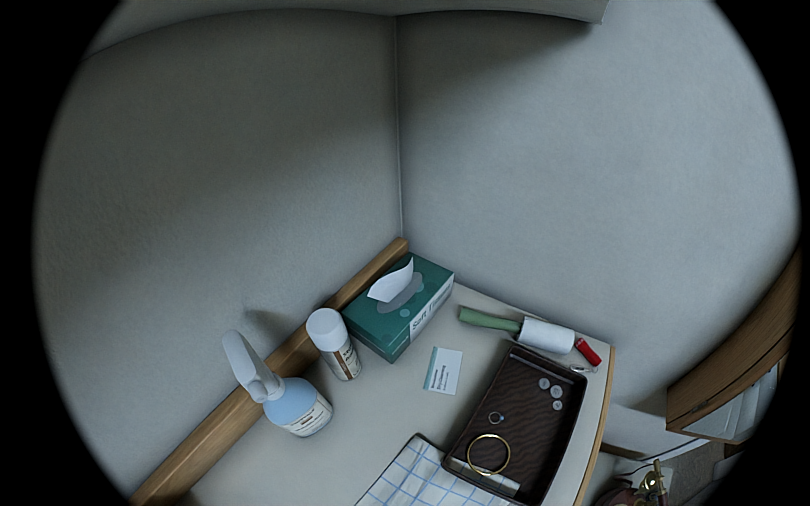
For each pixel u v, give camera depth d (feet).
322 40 0.807
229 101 0.628
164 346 0.630
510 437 1.022
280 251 1.069
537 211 1.304
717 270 0.760
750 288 0.609
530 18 0.763
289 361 1.185
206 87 0.535
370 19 0.937
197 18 0.376
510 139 1.170
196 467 0.665
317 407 0.969
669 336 1.117
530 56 0.877
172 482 0.507
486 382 1.294
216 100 0.587
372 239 1.685
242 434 0.955
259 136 0.788
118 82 0.271
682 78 0.521
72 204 0.256
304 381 0.960
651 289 1.090
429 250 1.939
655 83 0.620
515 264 1.577
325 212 1.240
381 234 1.758
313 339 1.021
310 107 0.926
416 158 1.542
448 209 1.632
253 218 0.894
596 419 1.021
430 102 1.276
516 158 1.209
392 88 1.298
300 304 1.286
